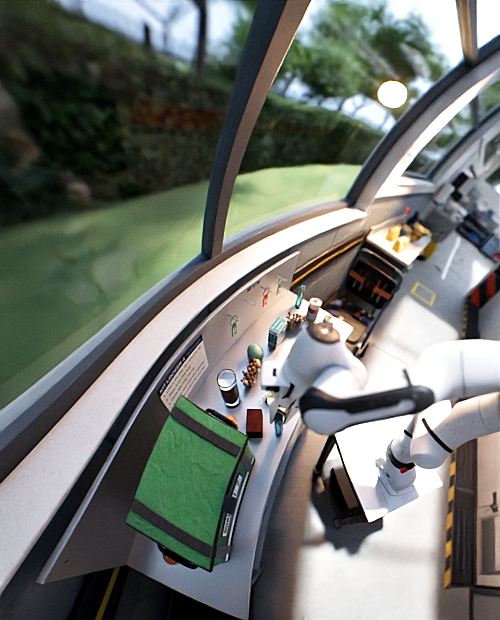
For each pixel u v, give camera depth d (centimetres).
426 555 141.9
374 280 139.9
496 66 35.1
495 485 193.9
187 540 13.2
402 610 106.0
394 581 115.9
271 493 74.1
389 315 245.3
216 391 41.5
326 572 91.9
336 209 86.5
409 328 259.6
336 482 106.1
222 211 21.1
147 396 13.5
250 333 56.8
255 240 44.5
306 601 72.4
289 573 76.0
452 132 708.6
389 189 110.1
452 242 587.8
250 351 51.6
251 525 35.8
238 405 46.6
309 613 68.6
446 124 1545.7
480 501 198.2
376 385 189.4
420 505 162.1
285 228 57.6
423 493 89.7
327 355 35.8
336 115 202.5
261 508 40.4
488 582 145.8
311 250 79.4
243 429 45.6
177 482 16.6
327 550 100.2
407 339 247.7
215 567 20.6
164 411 20.3
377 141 459.7
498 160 535.9
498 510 177.1
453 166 204.5
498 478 195.2
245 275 42.8
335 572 95.5
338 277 150.2
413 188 154.1
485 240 777.8
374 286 141.7
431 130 75.7
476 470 222.7
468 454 246.1
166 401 20.7
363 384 43.5
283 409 56.8
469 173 373.5
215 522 20.8
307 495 109.5
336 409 32.6
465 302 411.9
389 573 117.3
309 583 80.7
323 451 92.7
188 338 25.5
